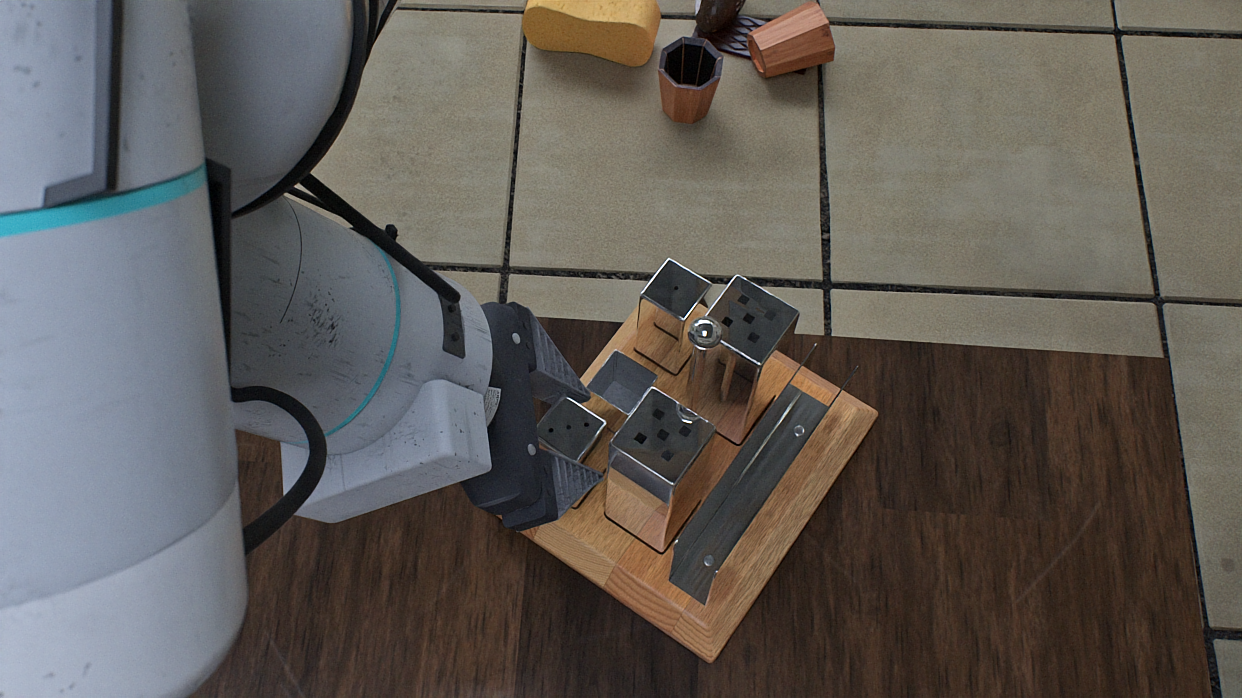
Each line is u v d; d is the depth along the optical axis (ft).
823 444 2.740
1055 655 2.614
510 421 2.258
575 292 5.597
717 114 5.952
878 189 5.756
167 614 0.757
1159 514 2.728
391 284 1.920
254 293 1.689
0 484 0.676
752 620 2.666
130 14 0.701
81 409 0.696
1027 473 2.776
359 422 1.925
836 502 2.764
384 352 1.888
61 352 0.684
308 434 1.467
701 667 2.630
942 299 5.514
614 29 5.877
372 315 1.864
